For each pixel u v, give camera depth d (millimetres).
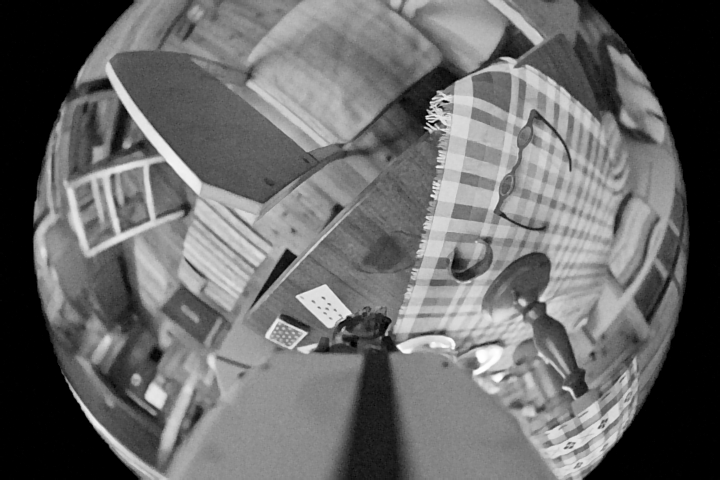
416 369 69
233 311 1469
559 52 81
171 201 957
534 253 227
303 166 230
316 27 282
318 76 354
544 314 191
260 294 431
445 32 361
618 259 327
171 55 117
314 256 242
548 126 129
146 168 568
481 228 217
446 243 228
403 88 367
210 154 120
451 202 203
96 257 709
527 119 145
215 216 1011
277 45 301
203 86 154
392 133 806
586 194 176
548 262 229
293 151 235
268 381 55
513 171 161
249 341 921
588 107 108
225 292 1342
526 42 434
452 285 262
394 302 279
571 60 78
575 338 397
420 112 749
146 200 650
